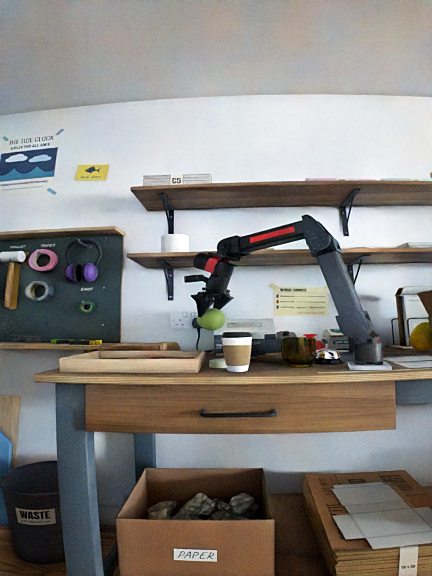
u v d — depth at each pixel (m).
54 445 1.332
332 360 0.845
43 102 1.582
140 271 1.455
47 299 1.399
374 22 1.098
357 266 1.414
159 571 0.723
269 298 1.407
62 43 1.189
